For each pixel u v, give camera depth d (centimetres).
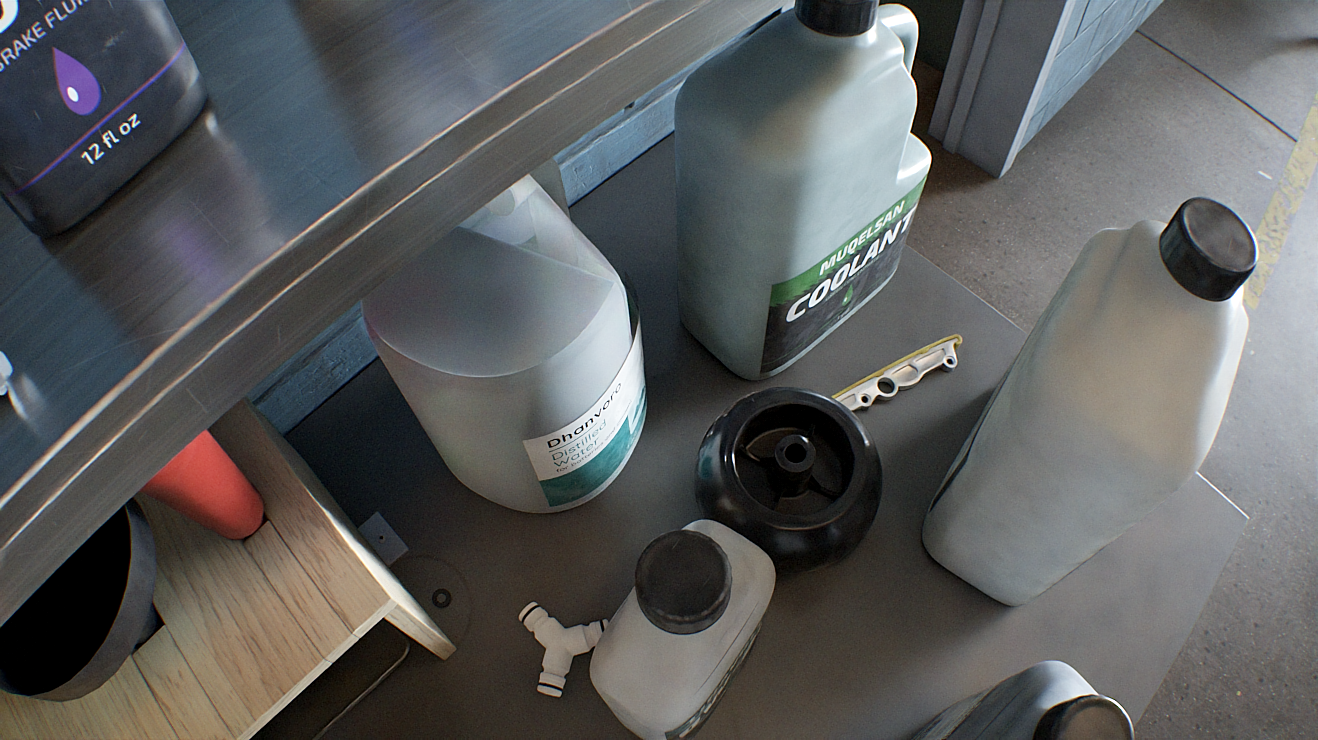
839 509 49.3
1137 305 34.7
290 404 59.6
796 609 53.9
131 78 18.1
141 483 19.0
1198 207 32.8
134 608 32.3
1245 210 186.7
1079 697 28.6
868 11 40.6
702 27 25.4
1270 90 213.8
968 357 63.1
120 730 36.9
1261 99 211.0
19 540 16.4
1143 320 34.4
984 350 63.4
